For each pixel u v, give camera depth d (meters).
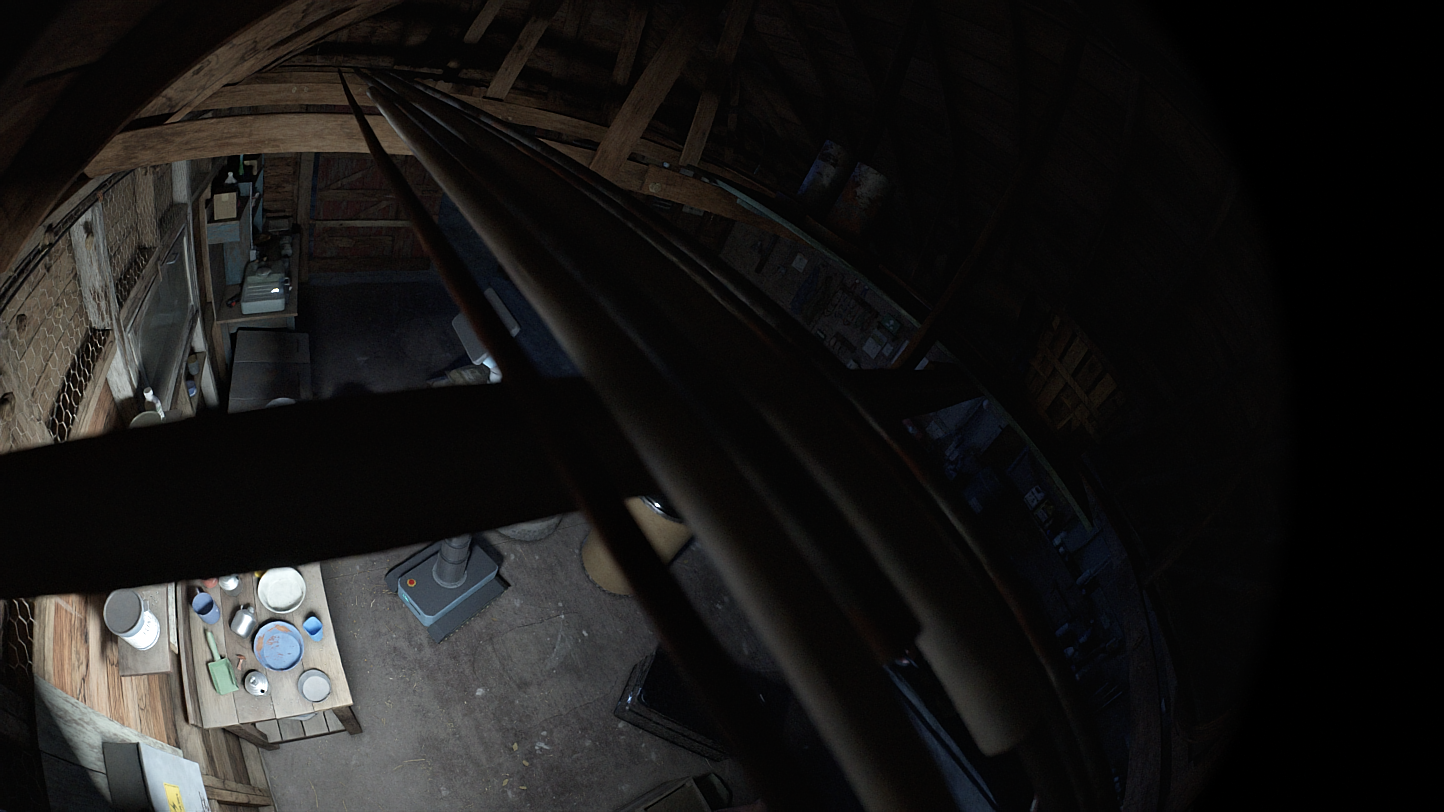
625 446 0.341
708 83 2.324
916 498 0.326
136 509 0.174
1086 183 1.002
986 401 2.267
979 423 3.782
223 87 1.310
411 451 0.247
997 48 0.891
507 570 2.928
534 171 0.541
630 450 0.352
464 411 0.269
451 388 0.278
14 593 0.141
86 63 0.204
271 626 1.394
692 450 0.237
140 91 0.318
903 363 0.698
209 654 1.253
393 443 0.237
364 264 4.879
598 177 0.738
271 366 2.511
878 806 0.130
